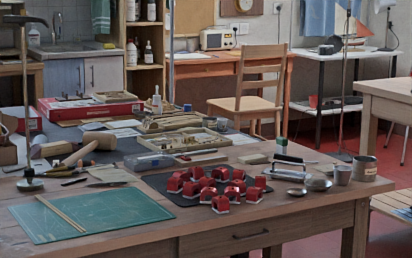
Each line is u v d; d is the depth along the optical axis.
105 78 4.184
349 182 1.974
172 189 1.842
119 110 2.837
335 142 5.416
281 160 2.182
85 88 4.133
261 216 1.755
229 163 2.141
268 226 1.840
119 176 1.976
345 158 4.907
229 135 2.556
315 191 1.886
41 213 1.690
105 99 2.841
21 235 1.560
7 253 1.464
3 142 1.588
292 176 1.973
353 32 5.382
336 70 5.813
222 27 5.148
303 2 5.383
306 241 3.483
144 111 2.875
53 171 2.020
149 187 1.904
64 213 1.692
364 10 5.826
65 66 4.039
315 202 1.840
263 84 4.386
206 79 5.176
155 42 4.449
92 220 1.650
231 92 5.318
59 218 1.659
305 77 5.659
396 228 3.673
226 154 2.241
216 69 4.703
